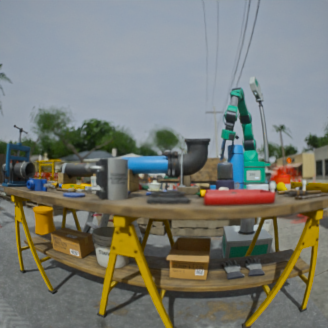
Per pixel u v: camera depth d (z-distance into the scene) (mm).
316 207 497
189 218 619
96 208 697
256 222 2523
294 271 664
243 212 578
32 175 1058
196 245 1082
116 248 727
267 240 1330
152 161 1231
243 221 1611
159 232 2659
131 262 1107
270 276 718
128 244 716
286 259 856
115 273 922
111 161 813
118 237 727
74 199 730
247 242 1387
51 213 2182
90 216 2164
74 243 1064
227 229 1816
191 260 796
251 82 1593
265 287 662
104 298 738
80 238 1105
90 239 1215
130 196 978
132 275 919
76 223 1520
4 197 3858
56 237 1094
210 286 769
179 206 659
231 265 945
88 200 736
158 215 642
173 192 858
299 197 578
